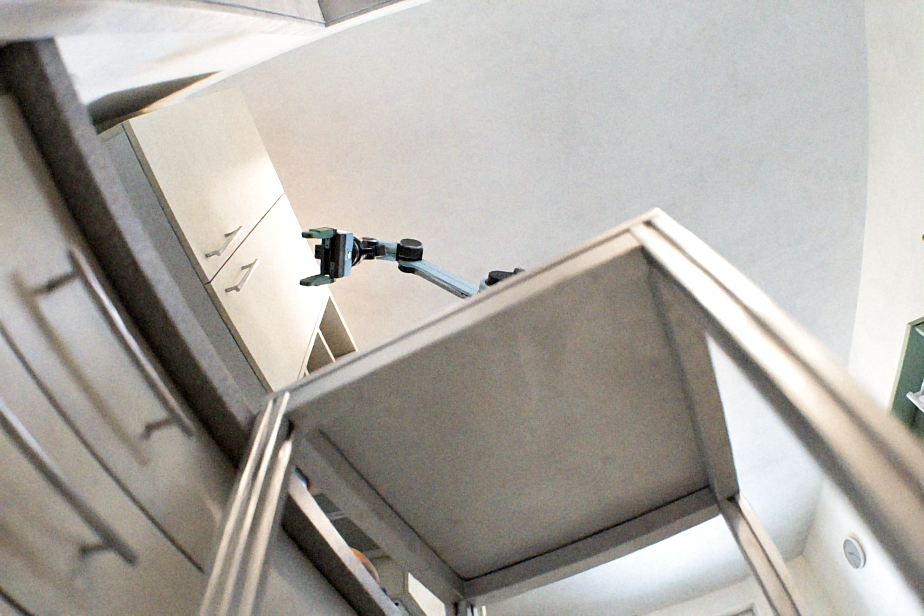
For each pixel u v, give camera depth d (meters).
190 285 1.060
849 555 2.990
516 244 2.200
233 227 1.240
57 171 0.380
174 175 1.009
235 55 1.209
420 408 0.608
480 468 0.667
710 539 3.486
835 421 0.241
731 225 2.222
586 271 0.491
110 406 0.395
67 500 0.279
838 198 2.179
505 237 2.180
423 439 0.633
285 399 0.569
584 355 0.587
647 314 0.566
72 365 0.362
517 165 2.026
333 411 0.553
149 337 0.473
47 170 0.372
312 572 0.653
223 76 1.651
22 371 0.307
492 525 0.730
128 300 0.451
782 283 2.402
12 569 0.246
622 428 0.651
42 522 0.285
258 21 0.758
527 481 0.687
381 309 2.309
